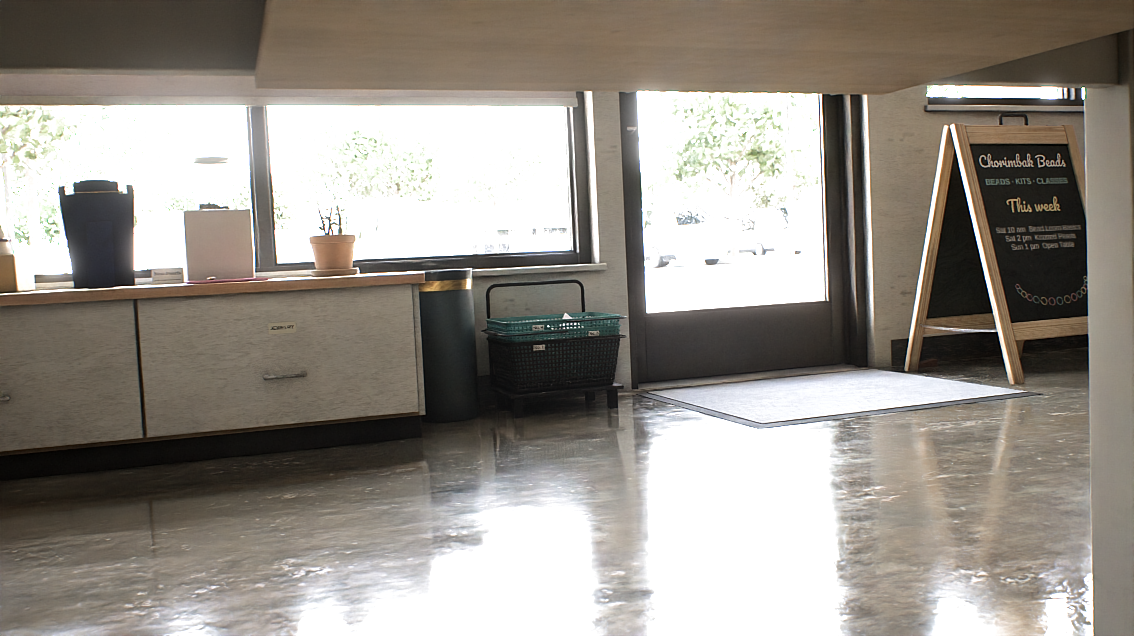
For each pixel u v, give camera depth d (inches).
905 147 149.08
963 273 141.16
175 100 116.60
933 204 135.28
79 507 82.42
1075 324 130.36
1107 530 37.83
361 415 103.29
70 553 68.74
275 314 100.07
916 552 60.29
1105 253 37.14
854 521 67.65
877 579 55.84
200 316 97.73
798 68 27.03
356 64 23.67
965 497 72.42
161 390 96.81
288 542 69.09
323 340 101.73
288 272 118.09
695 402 121.64
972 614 49.94
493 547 65.65
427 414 117.69
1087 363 141.87
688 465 87.72
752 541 64.22
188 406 97.68
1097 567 38.37
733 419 109.27
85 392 94.58
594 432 106.09
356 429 105.83
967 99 156.15
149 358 96.34
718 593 54.86
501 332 118.15
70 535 73.56
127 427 95.92
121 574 63.38
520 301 130.17
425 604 55.32
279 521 74.95
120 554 67.96
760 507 72.48
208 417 98.33
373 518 74.57
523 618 52.48
